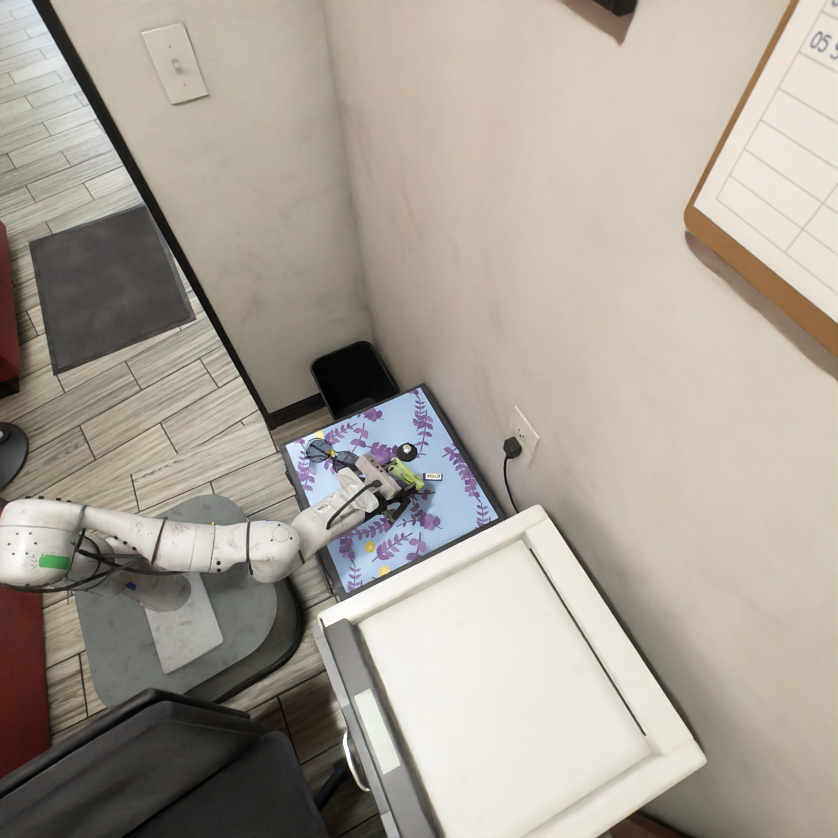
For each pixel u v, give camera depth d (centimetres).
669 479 54.7
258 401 172.6
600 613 68.6
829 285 29.8
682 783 84.4
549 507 89.4
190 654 123.2
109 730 66.9
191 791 97.8
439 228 84.4
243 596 130.7
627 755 63.2
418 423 124.1
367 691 64.8
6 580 63.1
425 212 87.2
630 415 56.6
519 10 47.0
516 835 59.8
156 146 98.4
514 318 72.9
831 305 30.2
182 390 200.3
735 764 66.1
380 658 69.9
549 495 87.2
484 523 110.9
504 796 61.6
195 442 188.2
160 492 178.7
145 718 65.5
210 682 125.4
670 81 36.1
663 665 73.4
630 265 47.2
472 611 72.5
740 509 46.7
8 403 200.4
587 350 59.2
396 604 73.4
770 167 30.2
